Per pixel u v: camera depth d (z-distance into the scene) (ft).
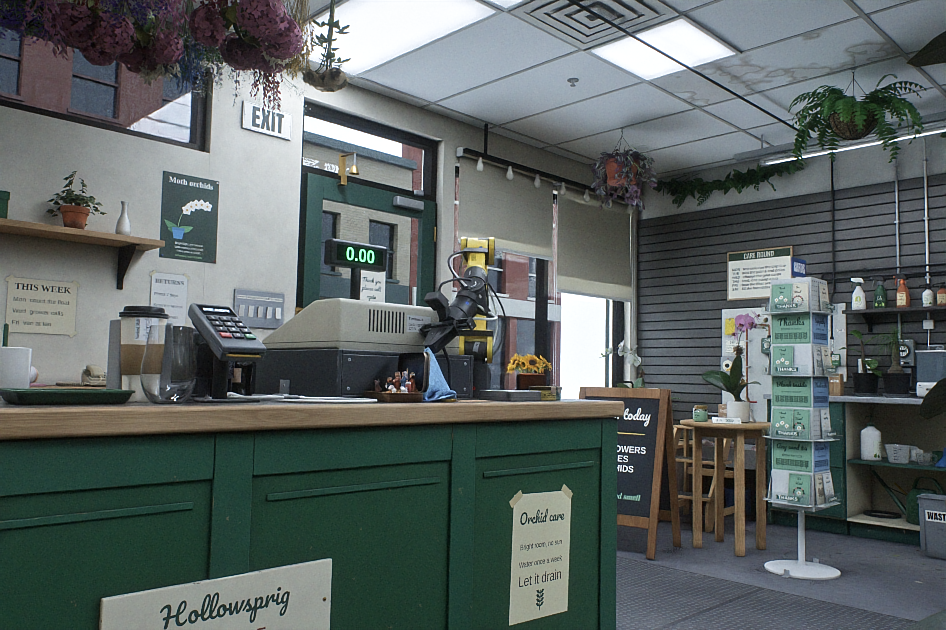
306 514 4.530
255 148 13.894
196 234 13.049
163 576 3.930
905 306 16.842
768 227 19.617
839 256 18.316
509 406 5.677
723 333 20.237
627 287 21.883
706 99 15.891
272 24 8.724
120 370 4.636
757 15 12.212
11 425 3.408
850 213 18.203
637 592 11.582
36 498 3.537
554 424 6.122
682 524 17.252
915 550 15.038
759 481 14.893
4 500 3.447
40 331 11.307
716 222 20.660
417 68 14.604
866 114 13.689
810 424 12.938
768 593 11.680
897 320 17.320
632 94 15.700
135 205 12.358
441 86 15.485
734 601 11.215
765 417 19.279
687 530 16.569
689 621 10.236
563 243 19.928
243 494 4.231
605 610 6.493
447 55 13.983
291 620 4.395
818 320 13.241
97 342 11.873
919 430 16.807
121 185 12.216
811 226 18.838
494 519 5.633
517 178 18.787
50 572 3.566
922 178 17.150
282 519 4.418
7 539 3.449
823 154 18.813
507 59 14.103
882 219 17.688
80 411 3.613
